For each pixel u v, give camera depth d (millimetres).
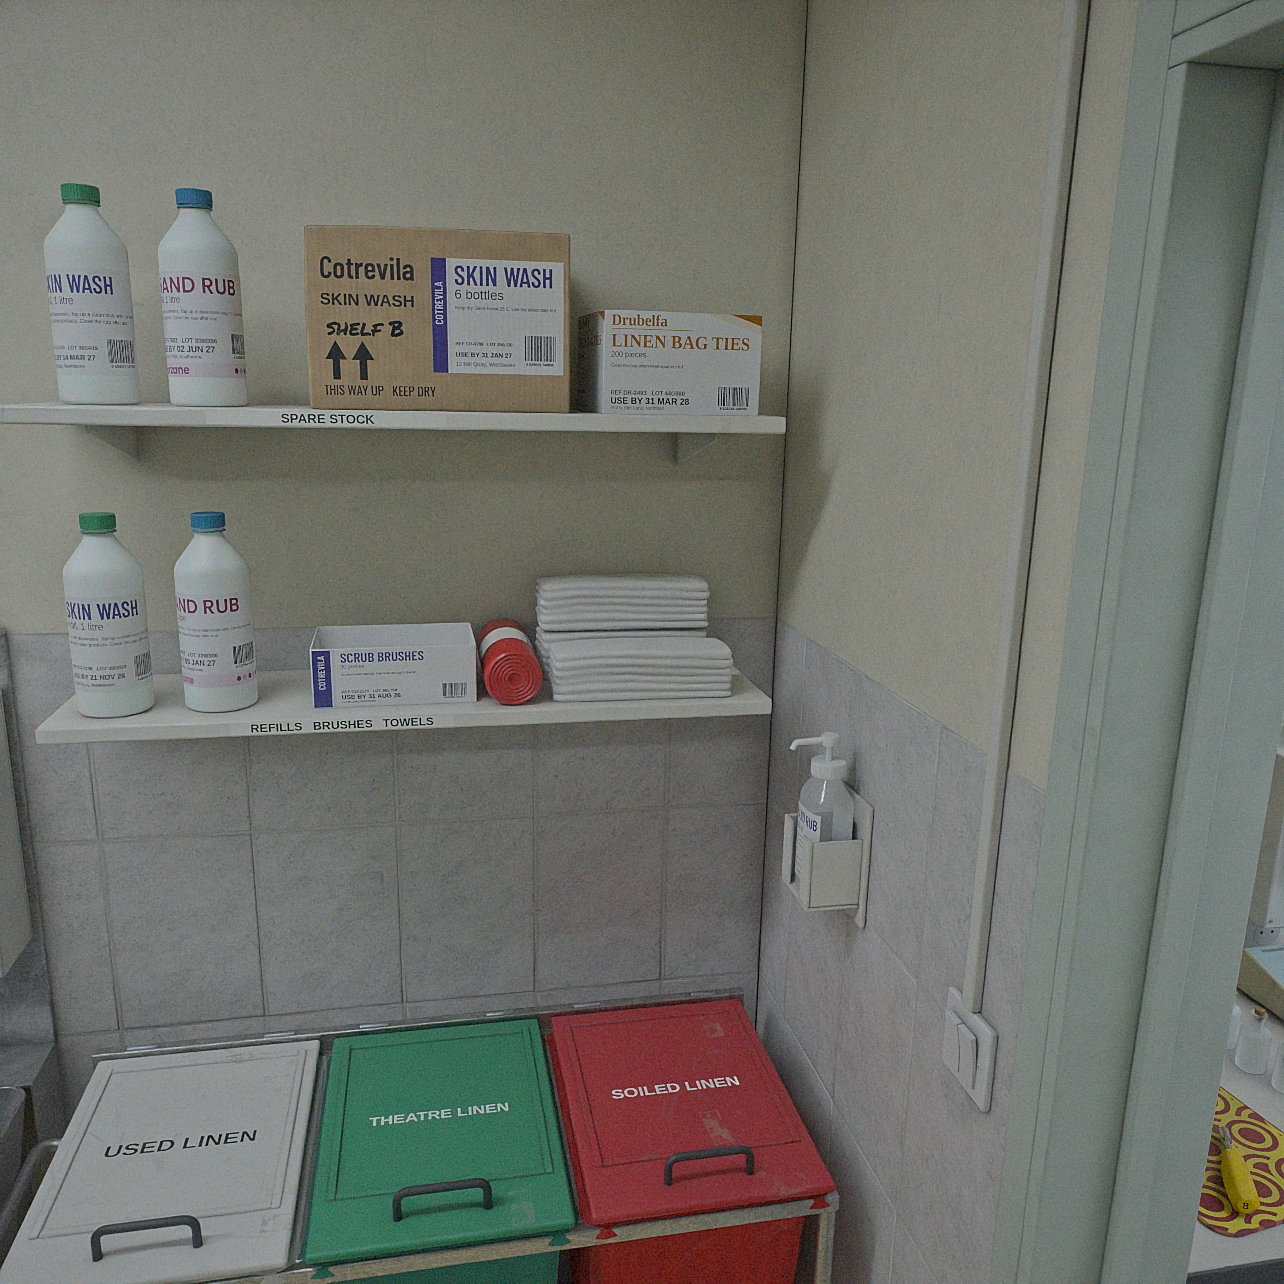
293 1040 1512
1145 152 753
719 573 1582
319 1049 1502
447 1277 1216
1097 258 831
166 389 1373
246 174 1332
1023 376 937
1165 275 744
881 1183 1293
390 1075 1439
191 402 1207
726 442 1536
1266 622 830
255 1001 1594
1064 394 878
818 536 1436
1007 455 966
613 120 1403
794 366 1508
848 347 1317
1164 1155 942
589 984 1701
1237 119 728
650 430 1274
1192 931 873
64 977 1528
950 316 1062
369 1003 1633
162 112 1298
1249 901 893
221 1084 1413
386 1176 1256
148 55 1281
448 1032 1537
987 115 983
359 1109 1370
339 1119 1346
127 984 1549
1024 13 919
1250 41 670
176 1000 1569
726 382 1307
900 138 1160
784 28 1418
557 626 1442
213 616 1256
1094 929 867
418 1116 1359
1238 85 722
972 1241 1071
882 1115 1280
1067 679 863
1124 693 819
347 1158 1283
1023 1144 949
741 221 1467
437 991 1650
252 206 1342
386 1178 1252
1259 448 778
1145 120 752
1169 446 777
